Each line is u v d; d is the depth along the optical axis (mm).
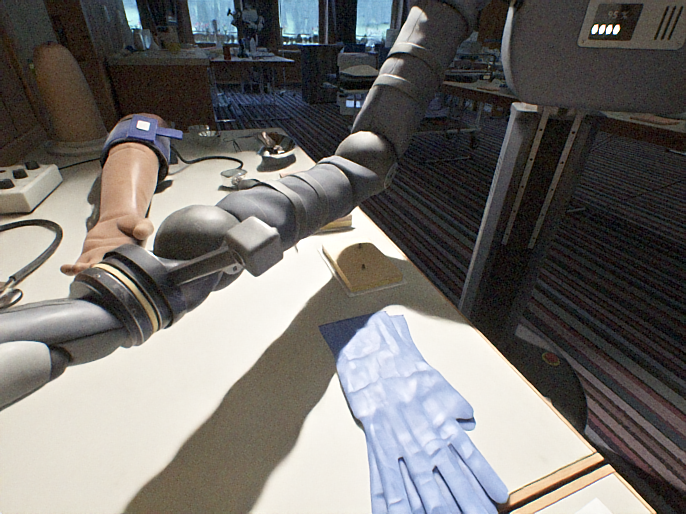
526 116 696
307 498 265
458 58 6316
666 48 452
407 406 325
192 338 400
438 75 492
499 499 262
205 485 271
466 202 2620
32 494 263
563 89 505
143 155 666
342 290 483
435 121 3862
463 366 376
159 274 223
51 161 916
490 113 5593
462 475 276
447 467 280
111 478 274
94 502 260
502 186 789
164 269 226
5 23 968
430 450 292
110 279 209
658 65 463
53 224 605
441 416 318
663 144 1491
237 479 275
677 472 1001
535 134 709
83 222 633
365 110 504
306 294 473
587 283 1777
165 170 775
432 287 494
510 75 557
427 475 274
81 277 212
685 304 1653
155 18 6658
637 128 1568
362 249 546
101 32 2105
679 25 440
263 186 339
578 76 492
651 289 1747
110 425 310
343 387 343
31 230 603
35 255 538
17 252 543
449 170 3247
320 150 3703
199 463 285
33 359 164
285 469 282
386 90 485
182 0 6936
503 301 929
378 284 483
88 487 268
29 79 1048
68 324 183
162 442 299
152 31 6791
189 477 276
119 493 265
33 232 598
